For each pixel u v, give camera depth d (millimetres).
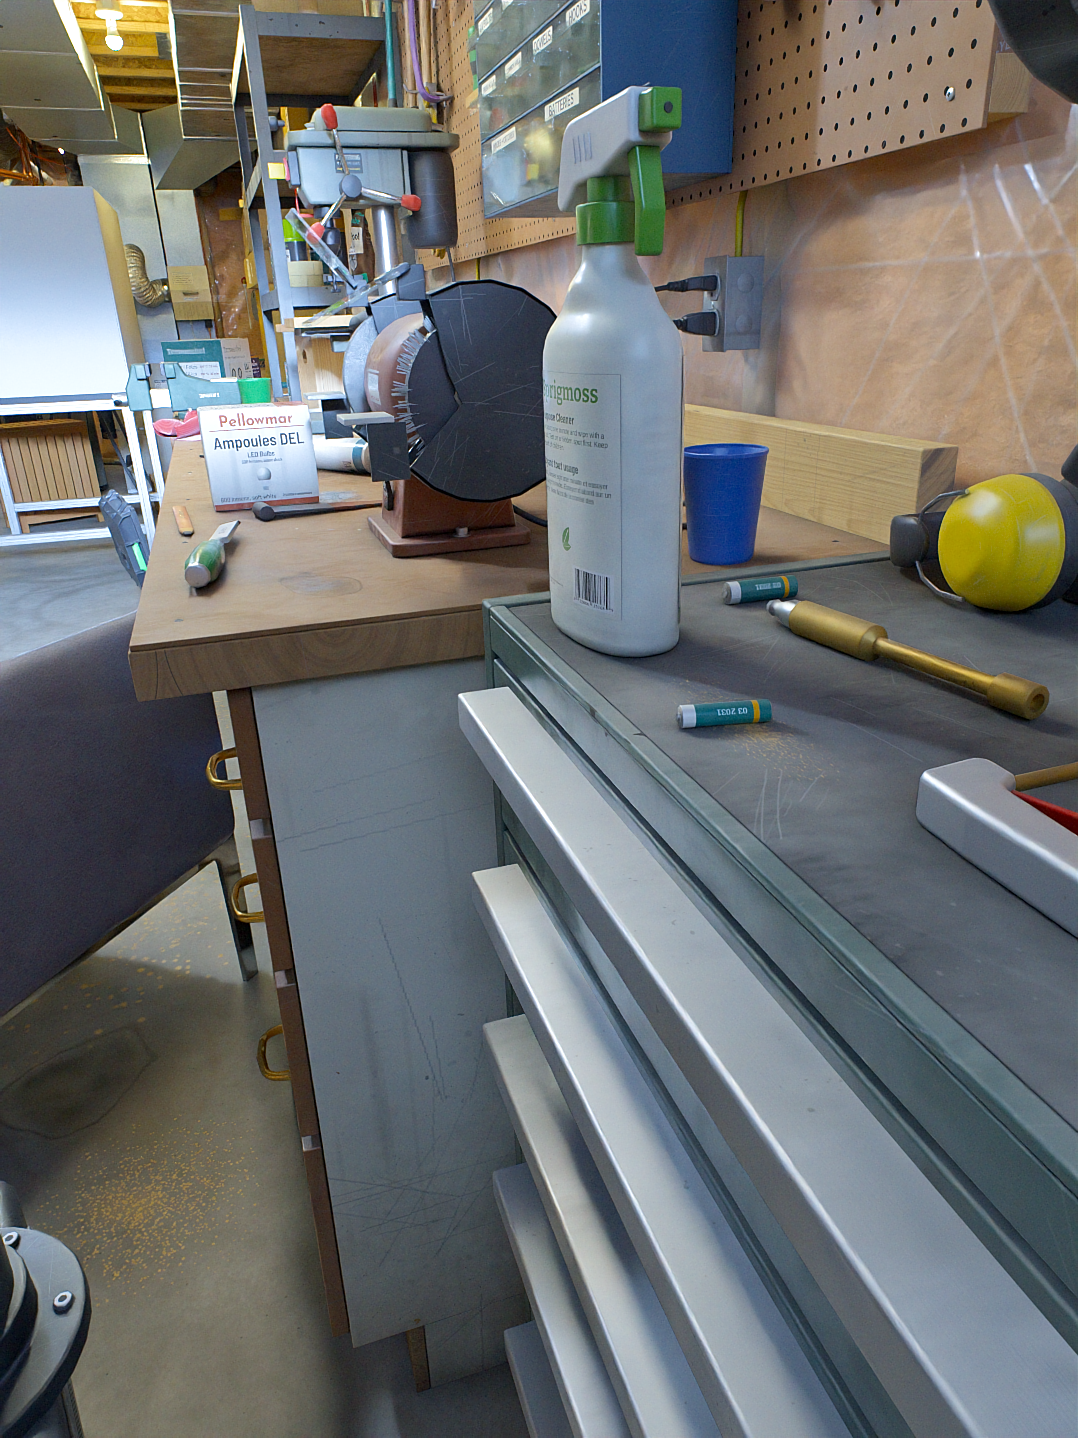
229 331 8836
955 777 352
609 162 479
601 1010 541
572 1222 569
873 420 999
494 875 675
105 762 1385
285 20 2491
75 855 1351
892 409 967
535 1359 828
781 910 326
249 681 738
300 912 847
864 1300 245
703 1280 390
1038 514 551
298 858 829
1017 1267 240
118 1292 1232
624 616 538
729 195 1241
